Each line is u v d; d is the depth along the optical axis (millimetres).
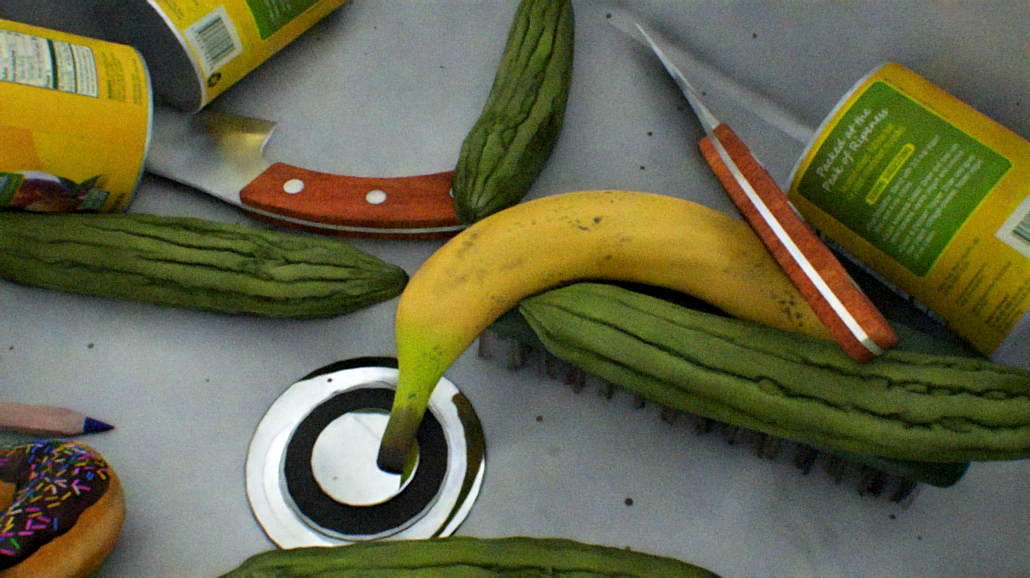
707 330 338
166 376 411
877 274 408
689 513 376
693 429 396
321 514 375
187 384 408
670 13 513
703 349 333
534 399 404
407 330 351
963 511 376
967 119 388
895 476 384
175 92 489
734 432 395
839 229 405
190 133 483
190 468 387
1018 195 368
